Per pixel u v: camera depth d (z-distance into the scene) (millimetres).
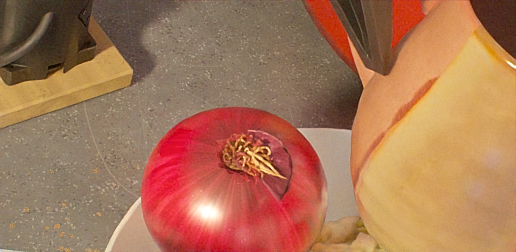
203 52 680
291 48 699
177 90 654
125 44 670
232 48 687
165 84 655
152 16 690
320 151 588
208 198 480
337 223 575
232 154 482
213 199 480
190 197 482
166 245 495
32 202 579
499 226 385
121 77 636
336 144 590
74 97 624
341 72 695
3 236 561
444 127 375
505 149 369
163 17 692
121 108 636
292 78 682
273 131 498
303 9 726
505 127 366
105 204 589
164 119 638
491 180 375
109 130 623
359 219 569
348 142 591
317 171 502
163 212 489
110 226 581
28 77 614
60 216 578
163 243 496
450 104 373
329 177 589
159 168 495
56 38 600
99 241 573
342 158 591
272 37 702
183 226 484
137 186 602
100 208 587
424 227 394
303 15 722
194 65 671
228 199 479
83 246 569
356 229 574
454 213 384
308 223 494
